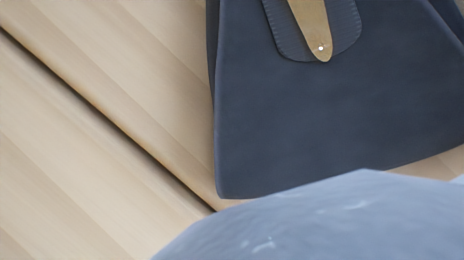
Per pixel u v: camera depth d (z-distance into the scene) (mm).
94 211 230
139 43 219
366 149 211
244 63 209
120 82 222
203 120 222
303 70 208
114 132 227
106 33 219
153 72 221
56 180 229
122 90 222
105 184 228
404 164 213
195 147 224
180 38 218
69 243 232
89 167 227
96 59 221
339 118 210
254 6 205
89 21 219
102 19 219
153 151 226
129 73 221
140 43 219
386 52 205
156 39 219
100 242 232
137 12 218
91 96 224
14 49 224
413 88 207
